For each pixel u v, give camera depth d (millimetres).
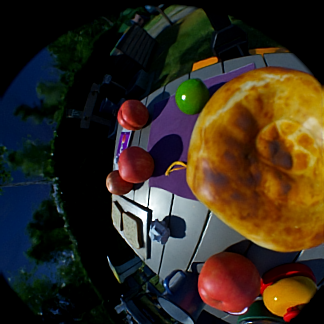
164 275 211
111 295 2462
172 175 176
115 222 362
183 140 156
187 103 100
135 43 751
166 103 174
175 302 89
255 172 73
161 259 217
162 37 889
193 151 105
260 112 56
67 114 876
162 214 201
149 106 215
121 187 229
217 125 77
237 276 57
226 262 76
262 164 71
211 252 129
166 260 201
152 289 788
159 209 206
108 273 2342
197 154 100
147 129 223
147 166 167
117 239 2465
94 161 1673
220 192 85
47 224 11104
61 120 954
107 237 2194
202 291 71
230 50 81
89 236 1799
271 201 63
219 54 100
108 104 1060
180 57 744
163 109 182
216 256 96
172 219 183
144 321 381
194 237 151
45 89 3840
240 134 71
